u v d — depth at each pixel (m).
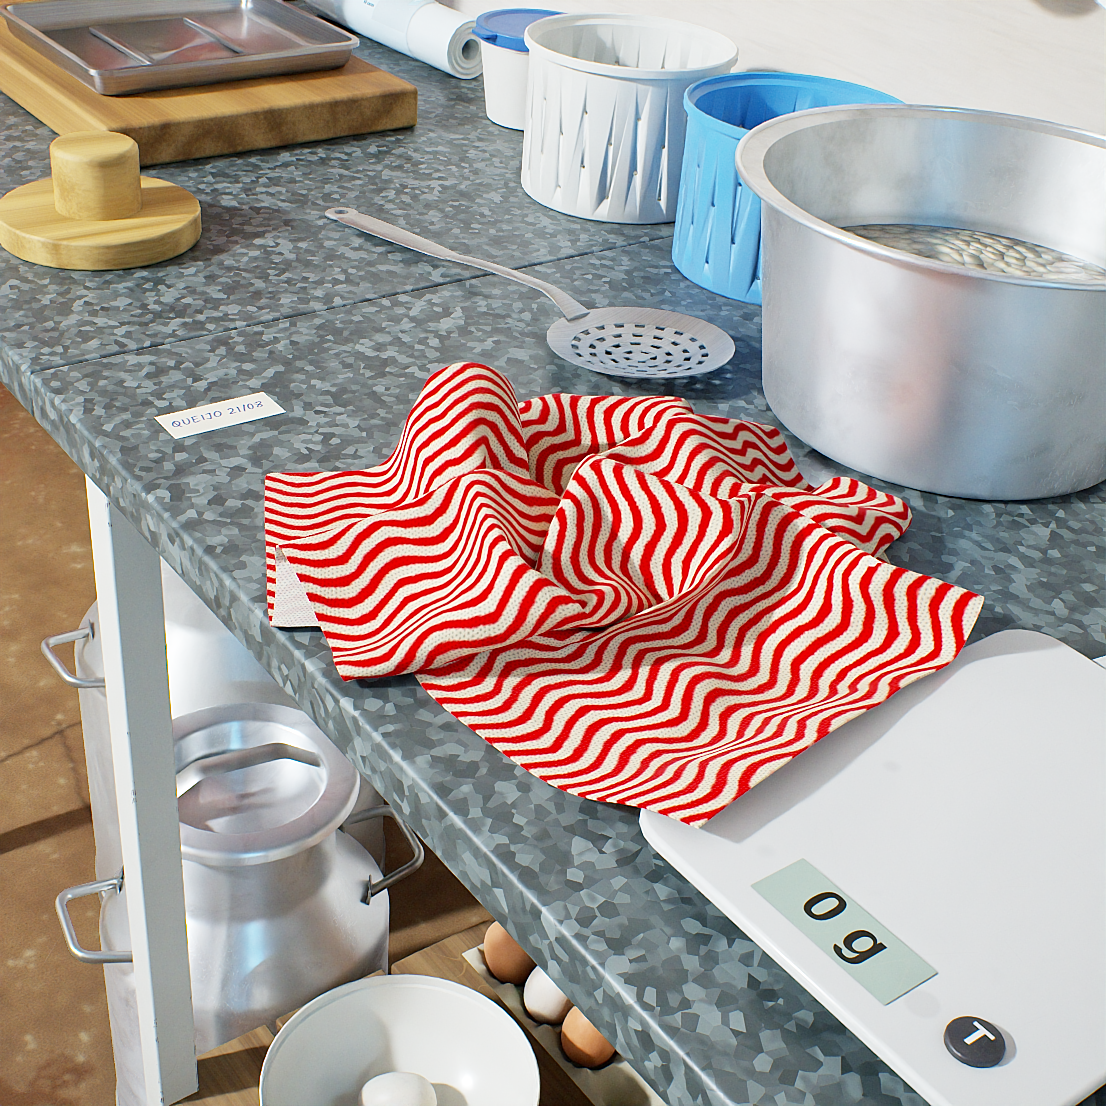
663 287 0.979
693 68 1.017
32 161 1.085
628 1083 1.175
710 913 0.528
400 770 0.584
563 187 1.064
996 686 0.619
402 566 0.660
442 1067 1.163
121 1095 1.375
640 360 0.881
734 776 0.550
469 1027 1.157
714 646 0.657
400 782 0.587
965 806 0.557
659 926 0.522
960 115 0.896
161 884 1.034
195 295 0.917
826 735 0.585
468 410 0.703
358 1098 1.132
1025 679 0.625
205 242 0.986
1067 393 0.738
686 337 0.903
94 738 1.498
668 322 0.916
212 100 1.125
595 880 0.538
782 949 0.493
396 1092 1.117
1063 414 0.746
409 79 1.315
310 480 0.746
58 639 1.470
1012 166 0.895
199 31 1.267
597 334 0.902
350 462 0.766
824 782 0.562
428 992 1.158
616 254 1.020
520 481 0.682
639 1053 0.498
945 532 0.752
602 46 1.131
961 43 1.021
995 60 1.004
